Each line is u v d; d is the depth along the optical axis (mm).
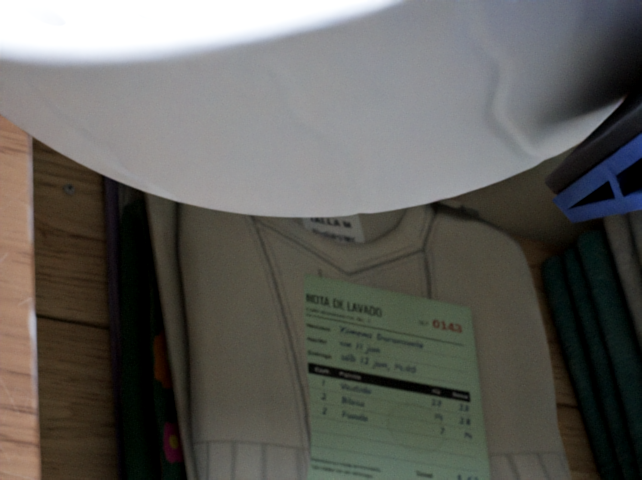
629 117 116
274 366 676
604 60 126
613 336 865
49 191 760
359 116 122
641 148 116
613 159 120
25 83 127
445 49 116
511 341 753
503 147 133
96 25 183
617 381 854
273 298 704
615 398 854
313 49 114
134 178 143
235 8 188
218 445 635
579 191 127
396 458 675
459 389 717
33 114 134
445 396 711
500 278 782
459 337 740
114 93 122
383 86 119
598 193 128
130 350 694
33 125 139
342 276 740
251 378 663
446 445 692
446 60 117
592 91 130
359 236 772
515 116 128
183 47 115
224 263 699
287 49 113
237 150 128
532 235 965
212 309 678
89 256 748
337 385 690
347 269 745
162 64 116
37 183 758
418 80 119
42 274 724
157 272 694
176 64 116
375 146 127
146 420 673
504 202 927
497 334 754
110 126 129
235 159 130
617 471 842
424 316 740
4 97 134
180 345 671
